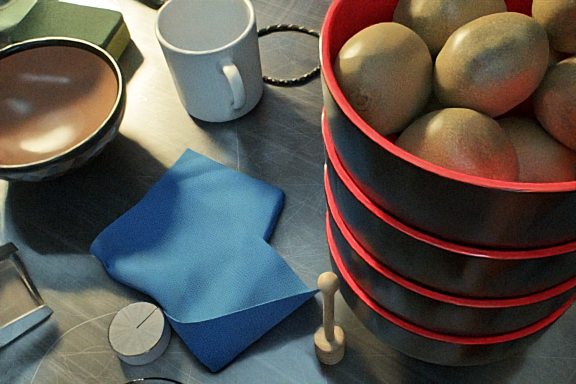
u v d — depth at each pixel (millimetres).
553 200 207
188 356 421
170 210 487
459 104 247
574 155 265
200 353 405
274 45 600
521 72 235
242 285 436
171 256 462
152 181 513
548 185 204
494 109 246
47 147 511
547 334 411
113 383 416
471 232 234
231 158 521
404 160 216
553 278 265
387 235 264
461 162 230
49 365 427
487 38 237
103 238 456
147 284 433
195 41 553
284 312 413
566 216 218
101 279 462
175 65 491
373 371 405
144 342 412
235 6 520
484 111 248
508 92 238
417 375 402
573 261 253
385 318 331
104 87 528
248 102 532
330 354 394
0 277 469
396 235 258
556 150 259
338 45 279
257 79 528
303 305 436
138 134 545
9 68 535
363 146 231
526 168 257
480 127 234
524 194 205
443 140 233
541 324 323
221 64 475
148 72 591
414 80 250
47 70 544
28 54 536
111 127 476
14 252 483
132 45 616
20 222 499
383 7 302
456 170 231
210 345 402
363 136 226
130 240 468
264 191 484
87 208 502
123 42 605
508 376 397
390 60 244
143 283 434
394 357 409
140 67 596
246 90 520
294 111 546
